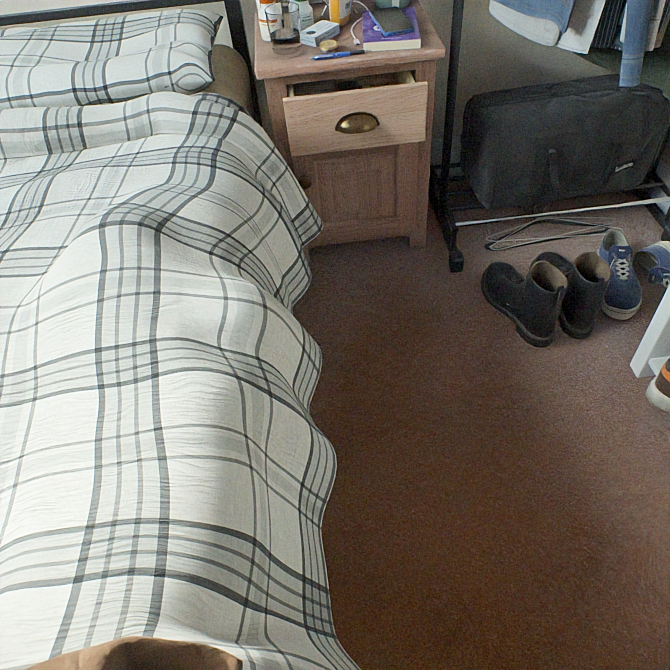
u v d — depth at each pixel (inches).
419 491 47.94
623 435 50.10
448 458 49.80
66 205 38.55
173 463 24.73
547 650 39.43
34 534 22.44
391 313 61.91
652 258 64.12
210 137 43.96
